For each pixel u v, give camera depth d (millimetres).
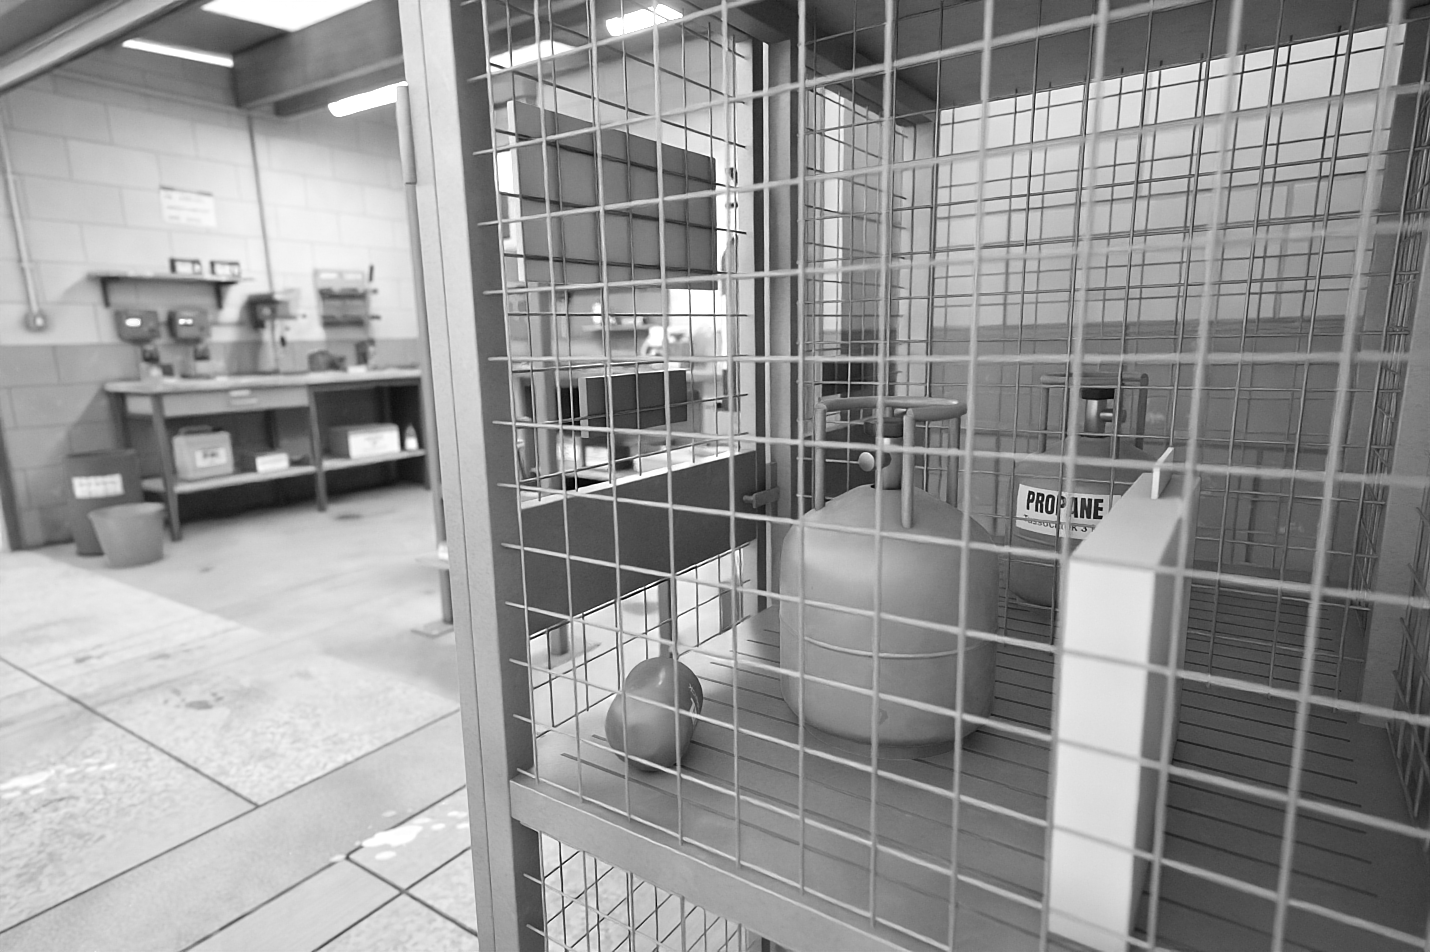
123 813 2014
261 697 2633
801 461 489
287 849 1849
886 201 434
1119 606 453
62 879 1778
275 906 1668
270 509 5538
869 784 674
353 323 6061
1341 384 340
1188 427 1523
